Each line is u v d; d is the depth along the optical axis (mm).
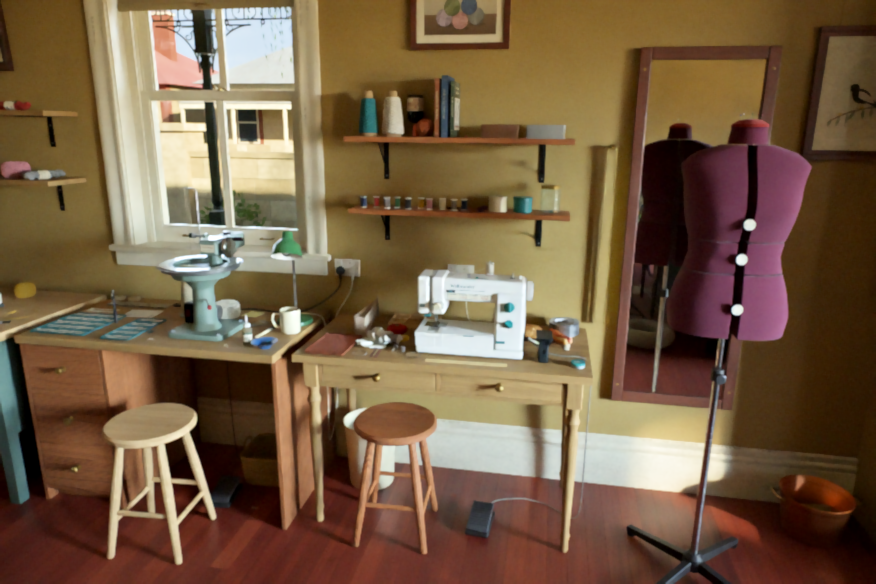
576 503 2628
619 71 2357
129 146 2841
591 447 2751
